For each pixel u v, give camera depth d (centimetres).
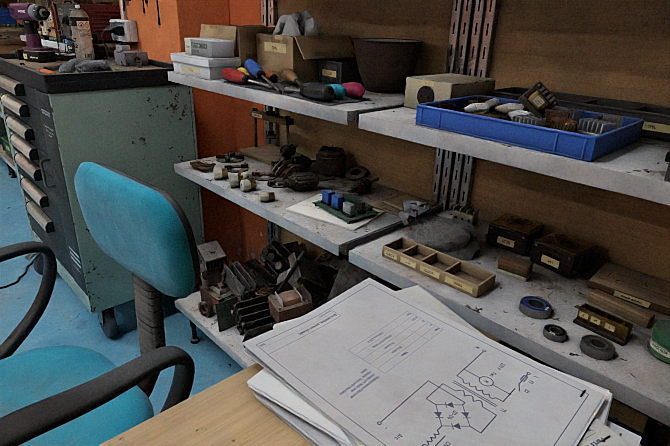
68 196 153.9
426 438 41.4
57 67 166.8
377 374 48.5
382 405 44.7
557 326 78.6
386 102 106.6
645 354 74.3
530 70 106.0
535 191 112.0
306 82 133.1
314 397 45.3
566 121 74.6
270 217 123.6
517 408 44.8
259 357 49.7
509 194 117.0
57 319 193.9
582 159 66.6
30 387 88.6
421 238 107.7
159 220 73.8
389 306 59.7
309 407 45.3
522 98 82.5
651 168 64.2
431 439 41.3
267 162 161.2
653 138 80.2
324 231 112.7
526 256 103.8
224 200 212.8
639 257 99.2
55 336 184.0
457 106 92.7
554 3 99.1
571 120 74.1
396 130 87.5
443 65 121.5
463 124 78.9
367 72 116.7
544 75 104.1
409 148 135.9
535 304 85.3
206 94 191.6
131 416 82.4
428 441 41.1
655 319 83.1
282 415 45.7
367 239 111.9
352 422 42.8
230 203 215.5
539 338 77.2
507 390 47.0
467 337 54.6
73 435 78.8
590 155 65.7
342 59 136.1
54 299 207.0
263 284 160.9
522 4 103.7
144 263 83.0
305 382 47.1
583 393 46.8
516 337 78.6
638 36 89.9
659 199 59.7
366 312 58.5
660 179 59.8
